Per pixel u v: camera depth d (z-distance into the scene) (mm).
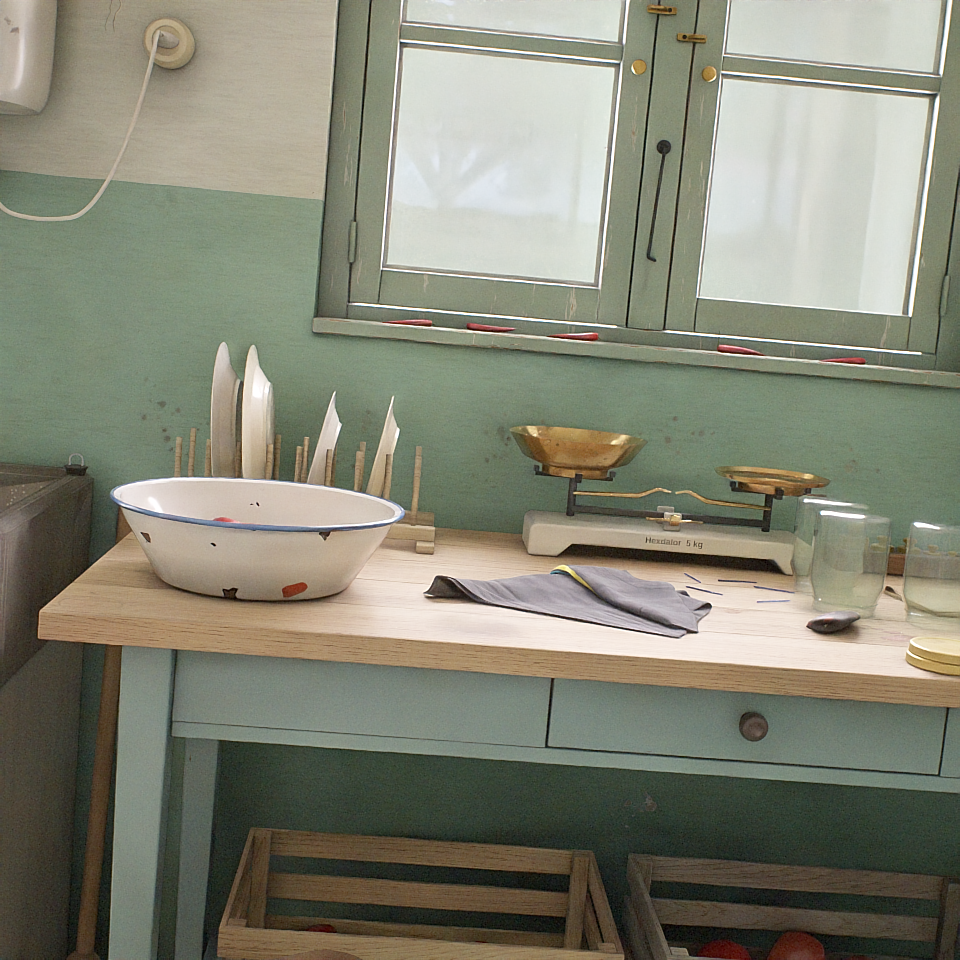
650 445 2189
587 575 1750
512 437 2179
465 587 1672
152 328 2134
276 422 2161
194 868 2095
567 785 2257
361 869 2262
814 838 2286
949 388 2197
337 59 2151
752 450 2197
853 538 2104
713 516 2062
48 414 2145
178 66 2073
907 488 2215
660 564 2021
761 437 2195
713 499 2205
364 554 1620
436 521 2191
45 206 2104
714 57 2173
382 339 2150
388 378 2159
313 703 1571
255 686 1566
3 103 1912
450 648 1481
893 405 2196
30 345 2130
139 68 2083
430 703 1577
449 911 2277
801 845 2287
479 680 1576
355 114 2163
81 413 2147
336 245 2188
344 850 2024
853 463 2206
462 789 2251
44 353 2132
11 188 2098
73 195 2103
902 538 2225
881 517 2220
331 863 2258
